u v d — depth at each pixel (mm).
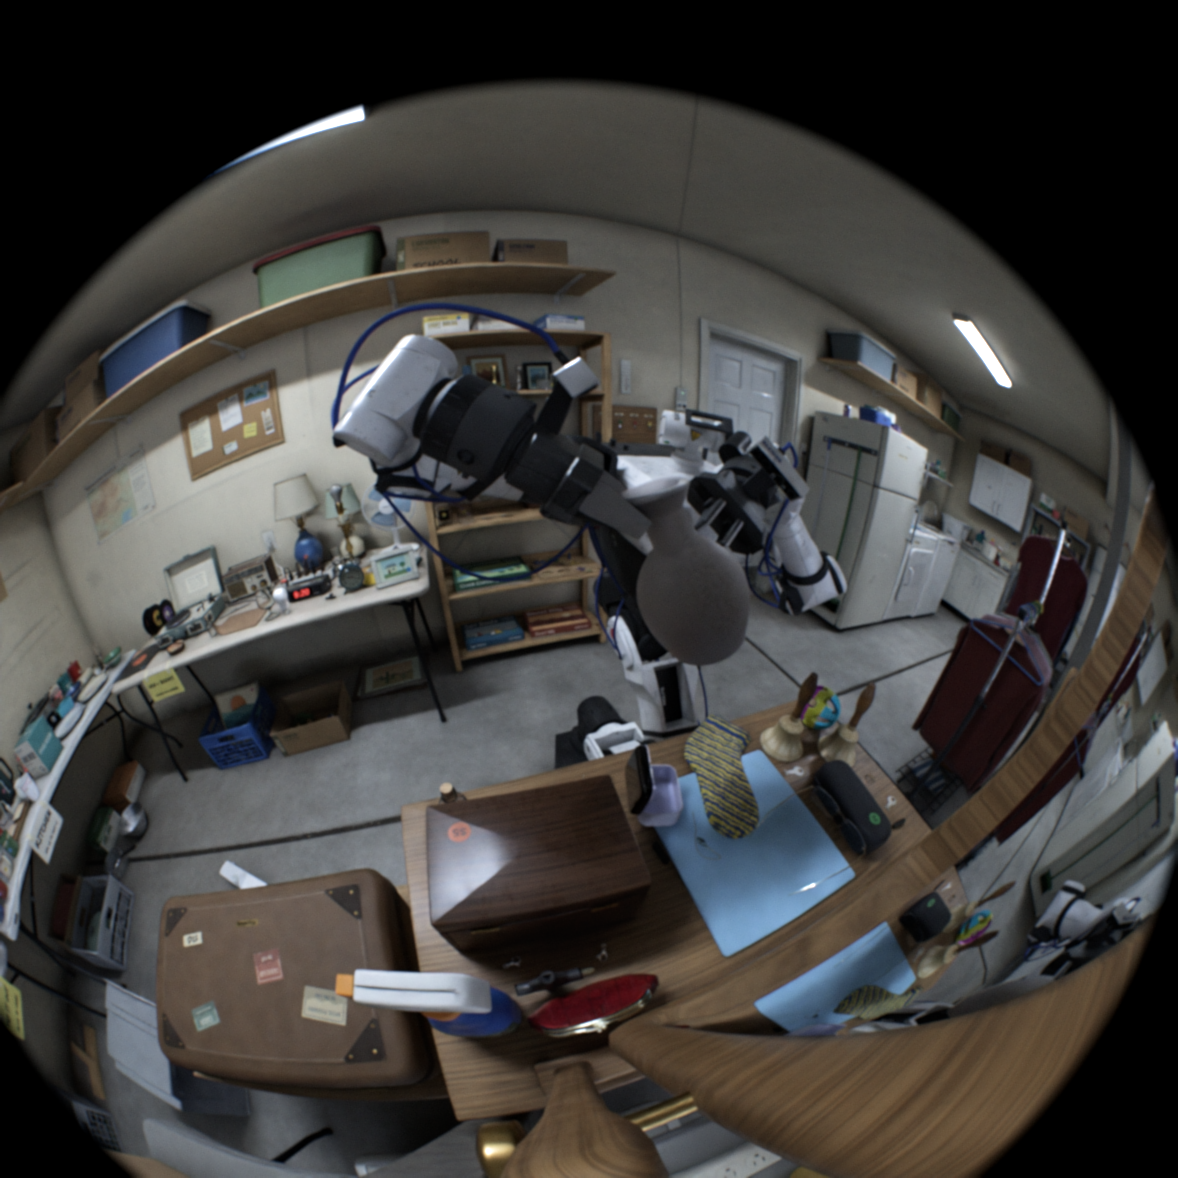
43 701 779
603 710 1436
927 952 68
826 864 441
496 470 300
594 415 1810
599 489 295
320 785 1627
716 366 1800
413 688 2129
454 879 359
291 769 1697
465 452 272
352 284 752
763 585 3032
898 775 1515
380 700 2083
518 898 344
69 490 741
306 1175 159
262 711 1773
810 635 2516
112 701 1616
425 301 1143
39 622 821
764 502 448
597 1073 271
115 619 1439
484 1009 202
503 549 2228
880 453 1626
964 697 1056
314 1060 355
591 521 635
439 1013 207
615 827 401
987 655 910
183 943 447
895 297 745
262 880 1232
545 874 363
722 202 538
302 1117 552
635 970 375
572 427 1845
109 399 475
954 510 2824
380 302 1034
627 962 383
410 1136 593
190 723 1980
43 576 797
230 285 586
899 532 2055
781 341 1590
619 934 410
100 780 1370
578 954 394
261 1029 371
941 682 1186
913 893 154
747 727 659
